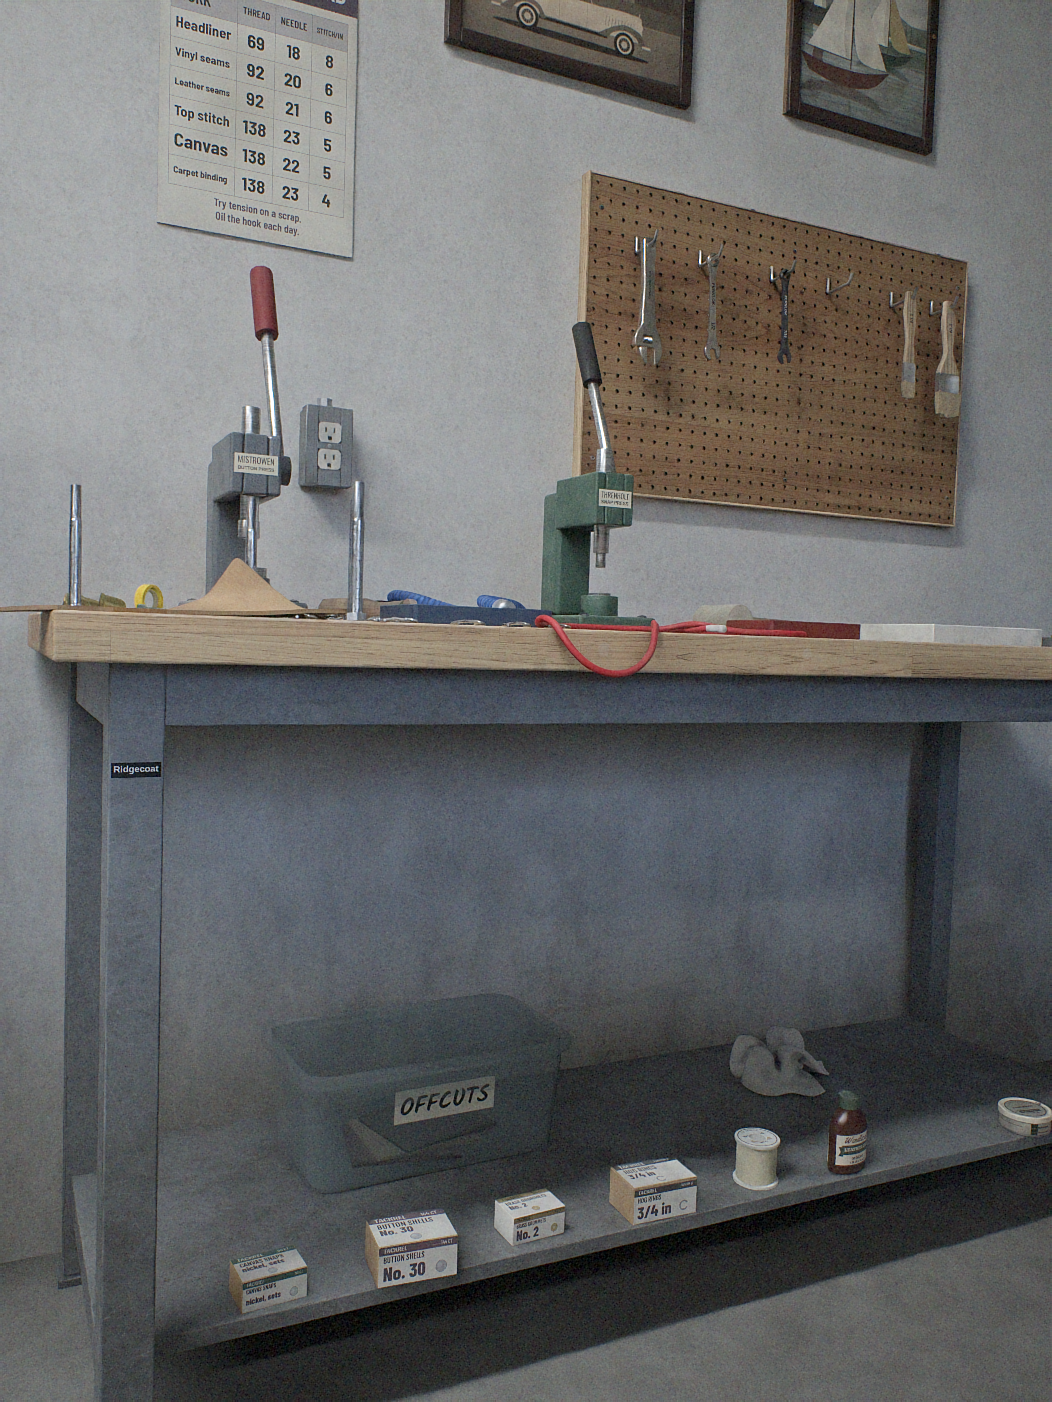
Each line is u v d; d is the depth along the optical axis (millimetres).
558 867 1897
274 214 1623
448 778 1799
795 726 2099
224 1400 1290
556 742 1881
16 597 1510
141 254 1552
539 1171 1512
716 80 1939
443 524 1770
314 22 1632
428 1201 1422
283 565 1664
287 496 1660
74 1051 1491
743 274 1959
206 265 1590
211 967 1653
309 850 1707
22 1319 1428
